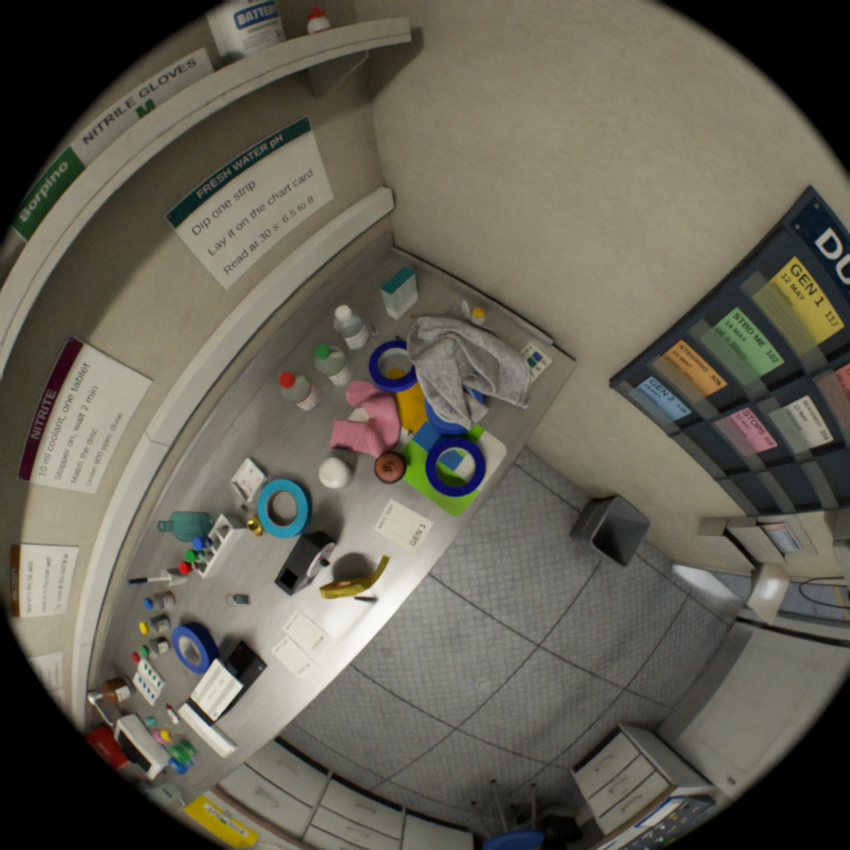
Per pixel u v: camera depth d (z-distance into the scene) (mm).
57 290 150
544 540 1432
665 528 1111
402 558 586
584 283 505
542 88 224
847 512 236
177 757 293
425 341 696
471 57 216
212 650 488
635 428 758
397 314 701
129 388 353
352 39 143
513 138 327
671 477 797
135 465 410
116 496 392
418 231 674
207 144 222
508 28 150
